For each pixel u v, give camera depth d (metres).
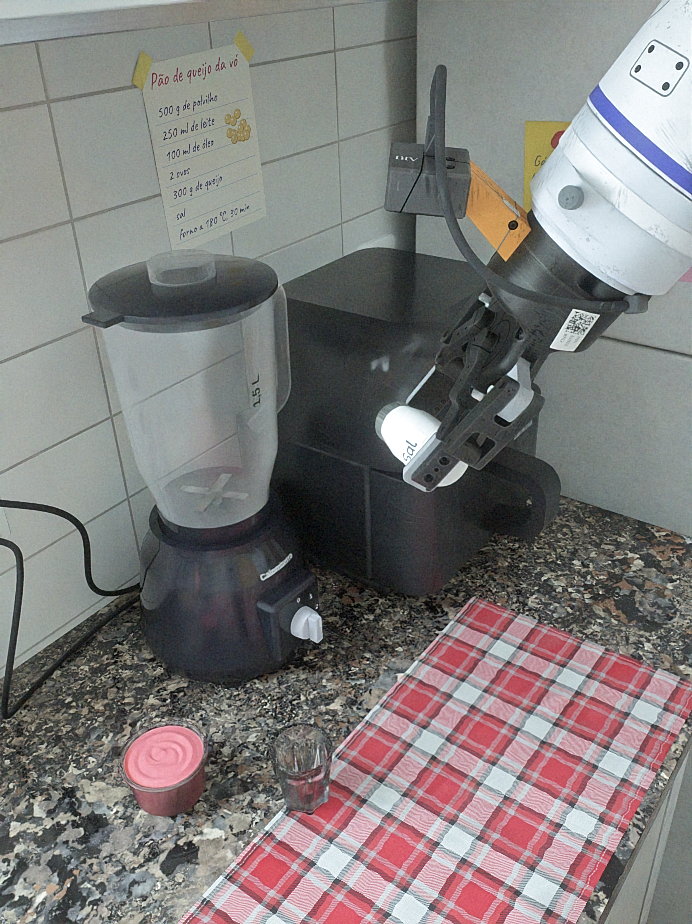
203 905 0.641
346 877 0.656
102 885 0.659
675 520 1.100
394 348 0.783
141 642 0.891
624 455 1.103
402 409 0.559
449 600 0.930
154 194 0.838
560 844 0.673
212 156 0.883
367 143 1.089
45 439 0.816
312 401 0.854
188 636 0.800
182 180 0.860
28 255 0.745
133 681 0.843
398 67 1.096
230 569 0.780
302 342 0.837
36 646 0.880
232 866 0.668
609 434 1.103
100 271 0.812
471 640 0.874
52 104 0.723
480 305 0.552
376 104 1.081
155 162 0.827
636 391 1.054
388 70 1.081
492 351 0.486
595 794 0.711
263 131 0.933
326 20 0.964
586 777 0.726
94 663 0.867
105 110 0.766
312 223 1.045
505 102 0.993
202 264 0.727
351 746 0.764
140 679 0.845
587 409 1.106
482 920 0.623
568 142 0.424
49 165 0.737
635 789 0.714
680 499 1.082
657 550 0.991
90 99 0.751
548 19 0.925
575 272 0.436
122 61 0.766
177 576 0.784
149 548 0.812
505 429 0.461
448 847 0.674
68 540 0.875
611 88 0.403
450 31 0.996
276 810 0.711
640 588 0.935
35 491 0.823
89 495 0.880
